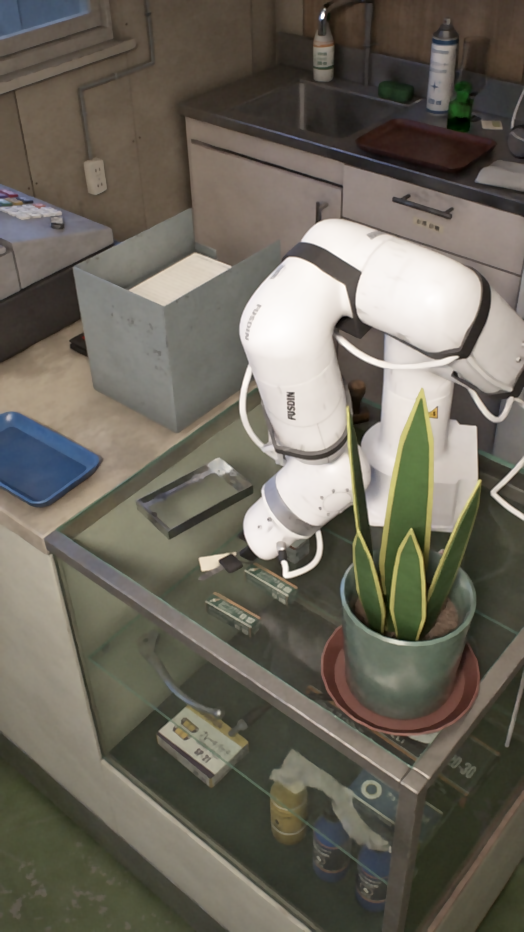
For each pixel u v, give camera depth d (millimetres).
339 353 2677
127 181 2580
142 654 1298
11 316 1404
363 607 872
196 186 2709
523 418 2305
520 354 900
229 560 1087
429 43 2491
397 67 2572
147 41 2436
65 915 1677
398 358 1018
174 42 2508
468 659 966
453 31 2341
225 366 1311
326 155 2338
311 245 820
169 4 2443
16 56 2194
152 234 1335
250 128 2457
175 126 2636
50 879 1729
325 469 959
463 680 955
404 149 2285
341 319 870
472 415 2467
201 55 2603
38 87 2236
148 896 1700
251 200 2593
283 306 794
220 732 1452
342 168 2352
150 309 1178
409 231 2294
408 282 775
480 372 843
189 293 1186
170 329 1186
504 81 2393
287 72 2767
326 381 845
